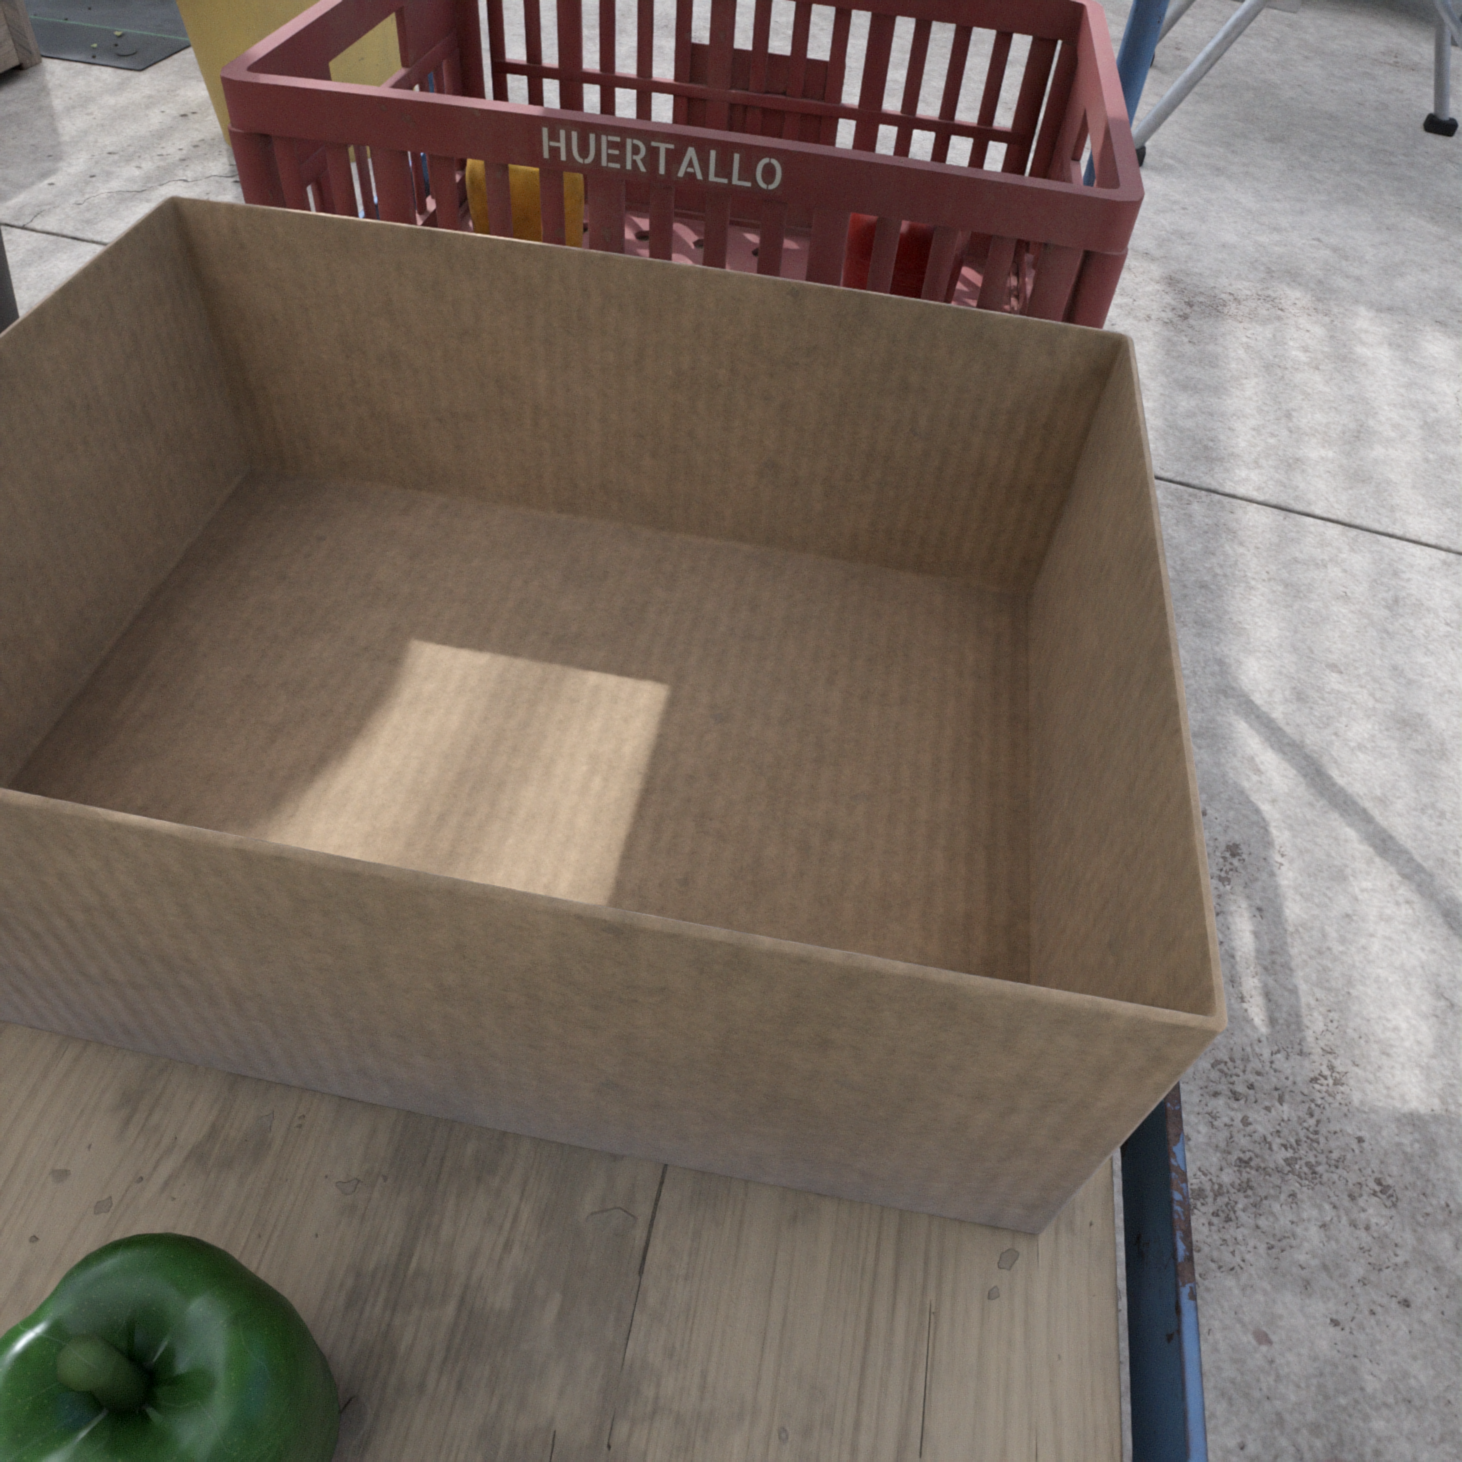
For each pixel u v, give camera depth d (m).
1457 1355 0.507
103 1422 0.220
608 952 0.252
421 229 0.446
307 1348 0.242
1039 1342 0.319
